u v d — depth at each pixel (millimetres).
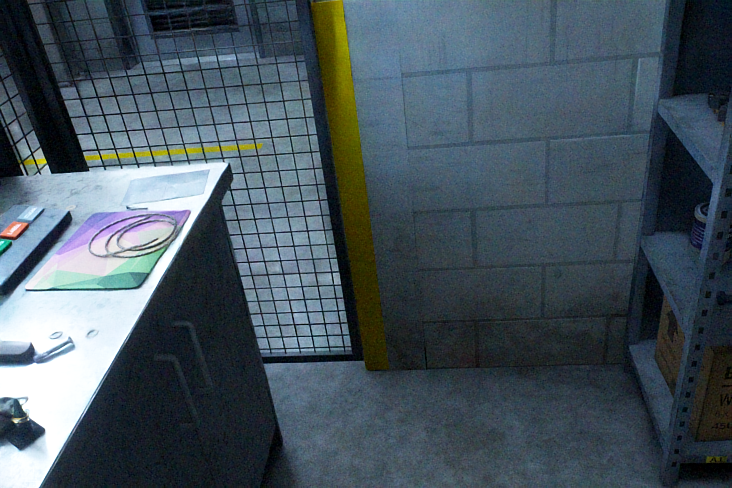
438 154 1806
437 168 1828
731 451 1690
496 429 1984
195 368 1379
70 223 1354
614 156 1768
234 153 3954
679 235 1829
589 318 2064
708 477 1769
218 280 1540
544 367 2179
